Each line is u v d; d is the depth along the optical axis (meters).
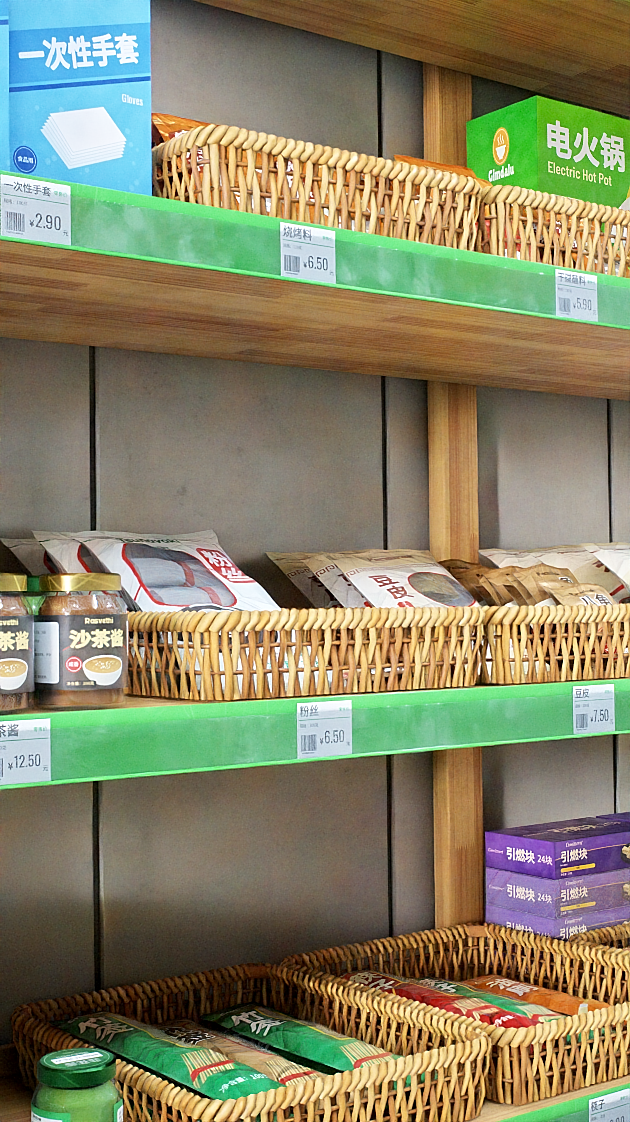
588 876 1.842
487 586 1.710
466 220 1.399
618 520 2.162
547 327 1.539
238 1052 1.434
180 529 1.726
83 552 1.530
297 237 1.262
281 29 1.832
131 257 1.163
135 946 1.676
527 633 1.431
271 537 1.801
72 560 1.464
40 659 1.162
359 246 1.303
